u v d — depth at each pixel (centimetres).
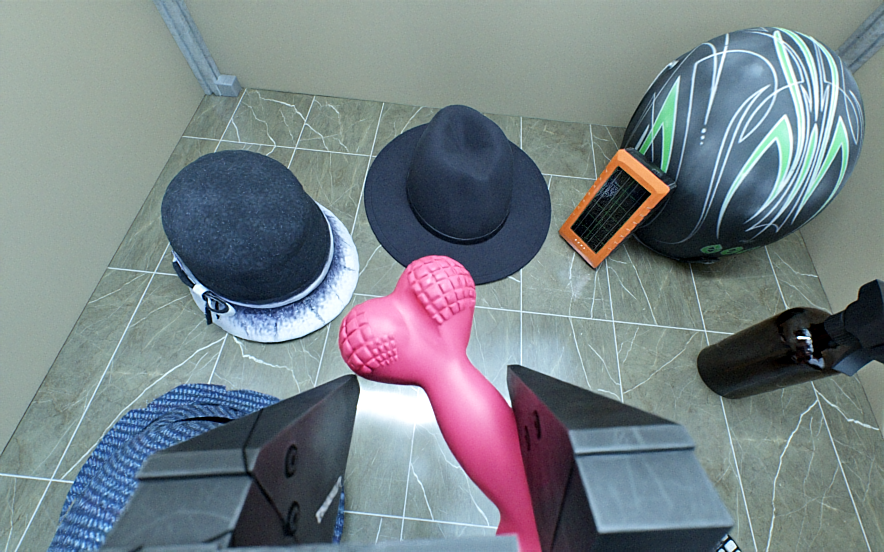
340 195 63.1
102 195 53.3
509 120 73.0
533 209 62.8
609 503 7.4
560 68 64.5
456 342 16.5
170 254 56.8
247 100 72.3
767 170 42.1
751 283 59.0
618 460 8.0
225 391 48.3
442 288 16.2
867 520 45.0
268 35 64.3
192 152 65.9
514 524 15.0
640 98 68.0
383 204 61.8
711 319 55.9
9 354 43.8
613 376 51.4
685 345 53.9
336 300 53.0
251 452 8.5
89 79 49.7
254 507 8.2
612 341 53.7
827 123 40.6
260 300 46.4
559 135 71.8
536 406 11.6
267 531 8.7
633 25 57.6
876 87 54.5
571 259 59.5
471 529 42.8
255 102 72.2
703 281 58.8
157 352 50.1
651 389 50.8
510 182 55.8
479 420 15.2
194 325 52.0
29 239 44.6
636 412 9.4
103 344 50.3
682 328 55.1
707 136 44.1
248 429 10.0
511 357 52.0
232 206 41.2
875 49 54.6
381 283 56.1
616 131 73.0
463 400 15.5
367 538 42.0
